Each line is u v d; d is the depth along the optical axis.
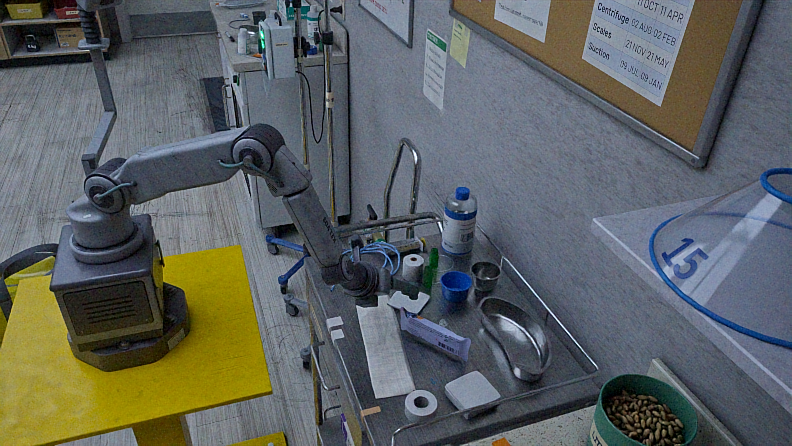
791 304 0.543
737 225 0.582
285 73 2.193
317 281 1.350
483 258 1.445
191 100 4.449
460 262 1.428
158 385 1.114
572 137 1.143
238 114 2.895
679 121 0.869
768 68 0.735
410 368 1.140
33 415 1.048
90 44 1.323
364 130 2.529
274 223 2.886
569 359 1.173
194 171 0.950
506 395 1.092
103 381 1.118
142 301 1.089
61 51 4.970
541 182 1.274
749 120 0.773
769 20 0.724
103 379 1.122
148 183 0.980
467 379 1.092
